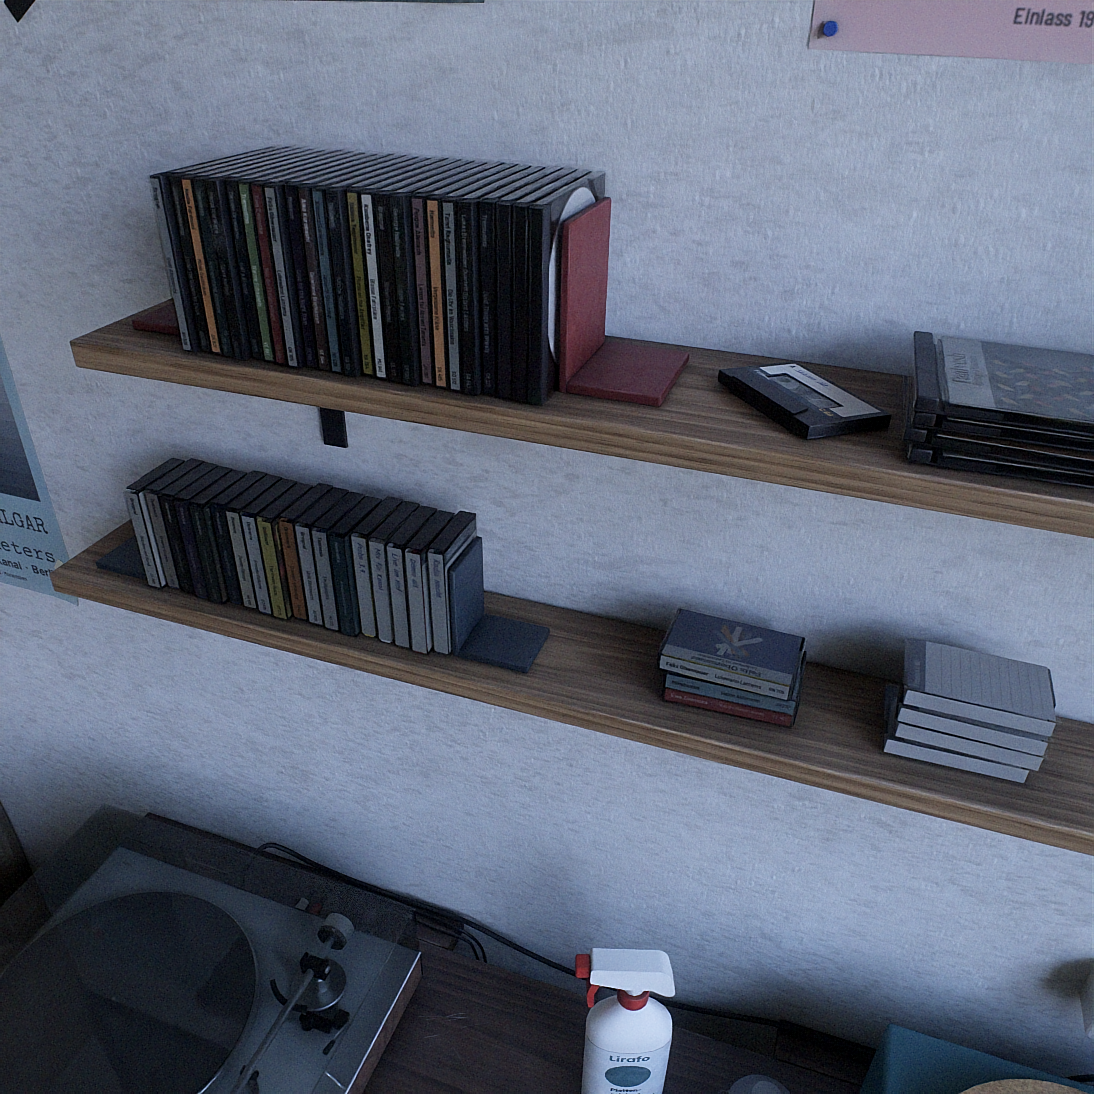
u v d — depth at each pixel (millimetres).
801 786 876
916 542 711
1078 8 512
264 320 622
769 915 984
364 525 766
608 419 568
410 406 603
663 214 650
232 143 736
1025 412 488
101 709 1225
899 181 589
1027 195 568
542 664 785
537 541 835
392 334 591
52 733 1301
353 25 656
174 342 676
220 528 806
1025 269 590
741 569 777
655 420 568
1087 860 808
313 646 810
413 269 569
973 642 738
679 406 587
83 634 1151
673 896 1021
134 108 749
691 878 996
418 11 636
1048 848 815
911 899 903
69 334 901
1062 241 574
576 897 1081
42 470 1019
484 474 817
